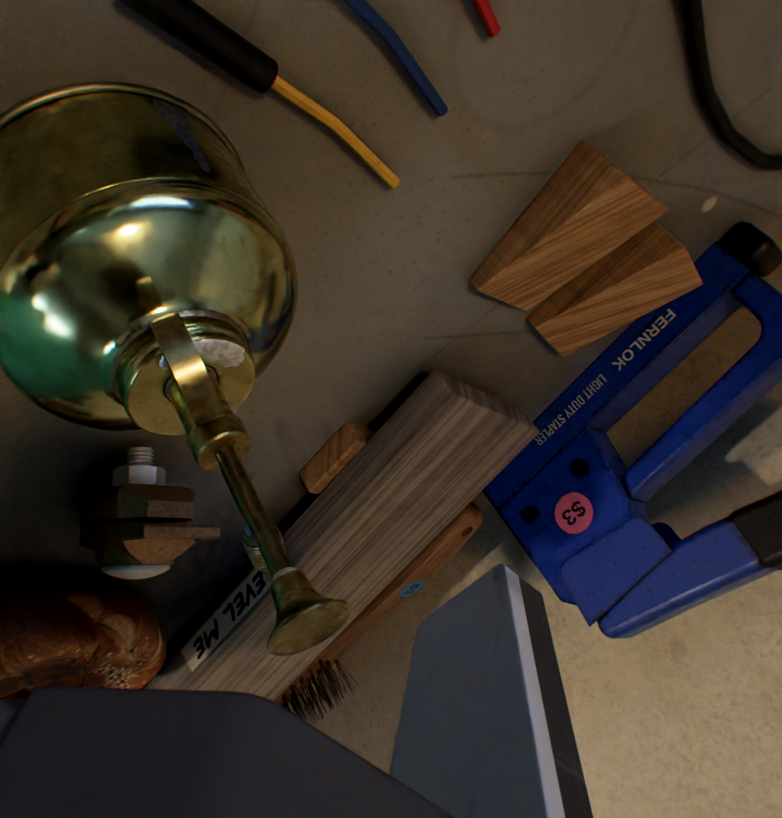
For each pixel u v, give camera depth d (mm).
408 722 119
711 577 380
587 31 277
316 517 376
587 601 413
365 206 285
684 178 361
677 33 297
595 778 491
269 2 219
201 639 404
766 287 392
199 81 225
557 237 318
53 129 201
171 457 332
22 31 196
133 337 192
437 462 375
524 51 270
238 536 398
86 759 51
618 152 328
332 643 508
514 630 112
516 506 451
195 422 173
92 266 185
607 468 422
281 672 450
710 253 410
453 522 472
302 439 366
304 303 305
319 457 376
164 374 192
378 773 57
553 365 423
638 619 398
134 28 208
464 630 122
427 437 356
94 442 305
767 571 378
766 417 476
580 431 436
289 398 341
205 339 190
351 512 368
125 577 300
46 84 207
